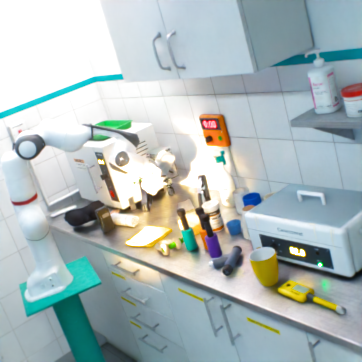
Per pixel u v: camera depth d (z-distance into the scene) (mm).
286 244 1869
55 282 2455
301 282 1792
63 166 3187
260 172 2451
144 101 2932
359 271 1756
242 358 2058
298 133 2171
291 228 1818
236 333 2011
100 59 3111
